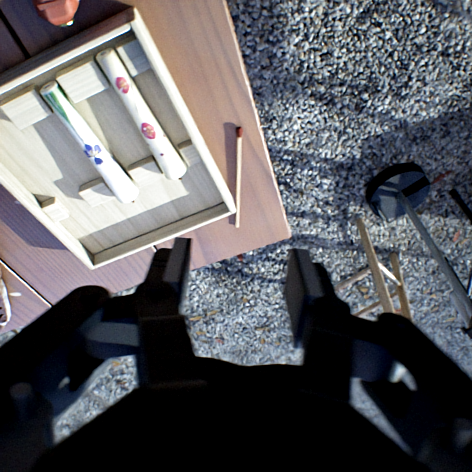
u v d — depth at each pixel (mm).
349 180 1502
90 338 131
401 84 1252
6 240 373
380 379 137
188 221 378
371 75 1224
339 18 1102
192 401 89
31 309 446
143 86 291
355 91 1254
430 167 1521
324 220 1618
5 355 105
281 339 2221
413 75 1237
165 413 86
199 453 82
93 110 297
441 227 1805
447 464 99
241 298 1896
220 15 273
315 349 112
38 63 257
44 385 109
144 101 299
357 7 1089
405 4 1084
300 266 163
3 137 298
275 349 2280
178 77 297
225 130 334
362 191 1542
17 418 97
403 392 136
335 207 1584
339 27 1099
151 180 338
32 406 98
